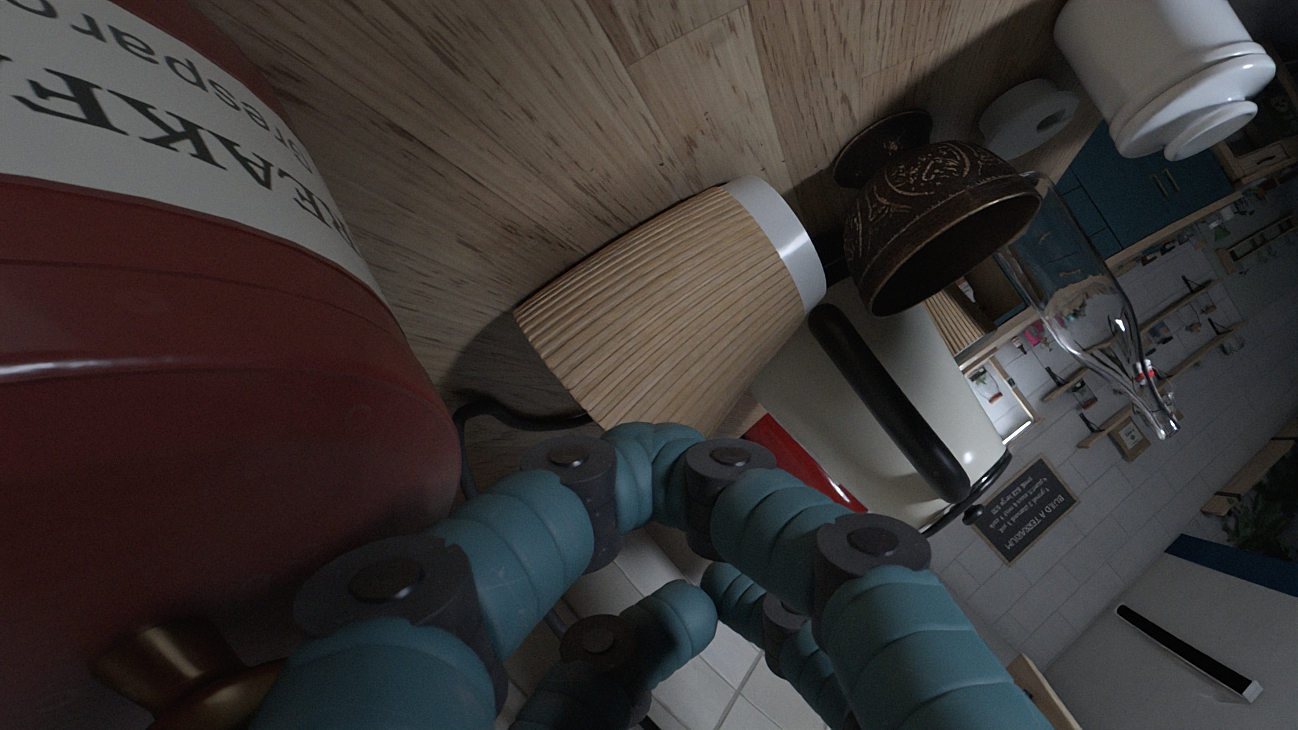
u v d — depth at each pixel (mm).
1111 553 2902
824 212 221
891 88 163
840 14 98
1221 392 3254
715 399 135
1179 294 2994
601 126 56
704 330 119
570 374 75
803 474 837
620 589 235
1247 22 2071
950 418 335
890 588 56
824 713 75
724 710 283
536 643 126
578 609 176
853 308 271
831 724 75
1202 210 2318
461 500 76
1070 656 2688
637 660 51
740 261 126
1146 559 3044
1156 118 208
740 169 131
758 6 69
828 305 230
